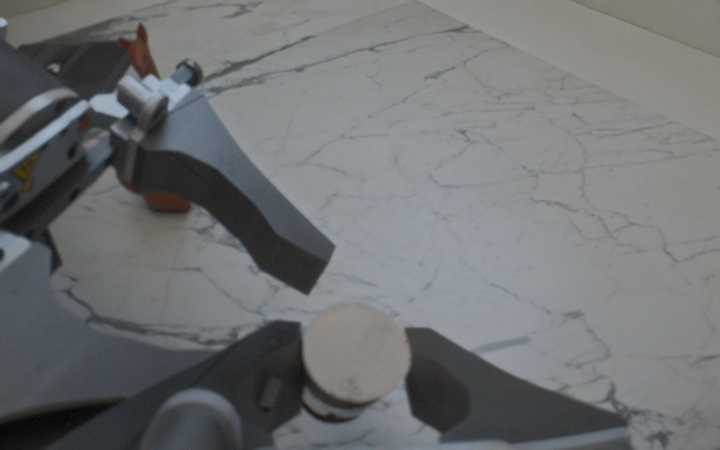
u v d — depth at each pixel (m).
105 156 0.151
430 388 0.133
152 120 0.166
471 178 0.412
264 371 0.117
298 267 0.170
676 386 0.247
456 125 0.474
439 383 0.131
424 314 0.294
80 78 0.466
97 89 0.452
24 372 0.090
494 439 0.092
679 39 0.633
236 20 0.632
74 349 0.097
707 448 0.211
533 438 0.093
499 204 0.388
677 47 0.621
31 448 0.096
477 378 0.124
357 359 0.132
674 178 0.416
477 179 0.411
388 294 0.306
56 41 0.543
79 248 0.290
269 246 0.168
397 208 0.377
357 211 0.370
